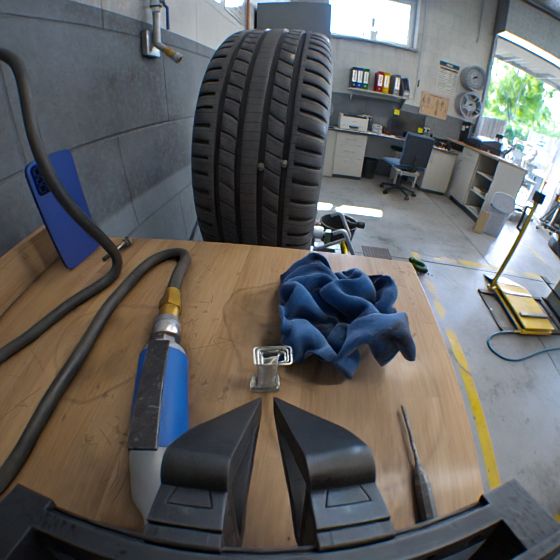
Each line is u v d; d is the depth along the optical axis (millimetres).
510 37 1710
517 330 1223
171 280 247
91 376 177
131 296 258
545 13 1194
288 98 286
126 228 553
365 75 2665
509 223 2877
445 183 3212
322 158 335
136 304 249
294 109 289
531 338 1212
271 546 99
